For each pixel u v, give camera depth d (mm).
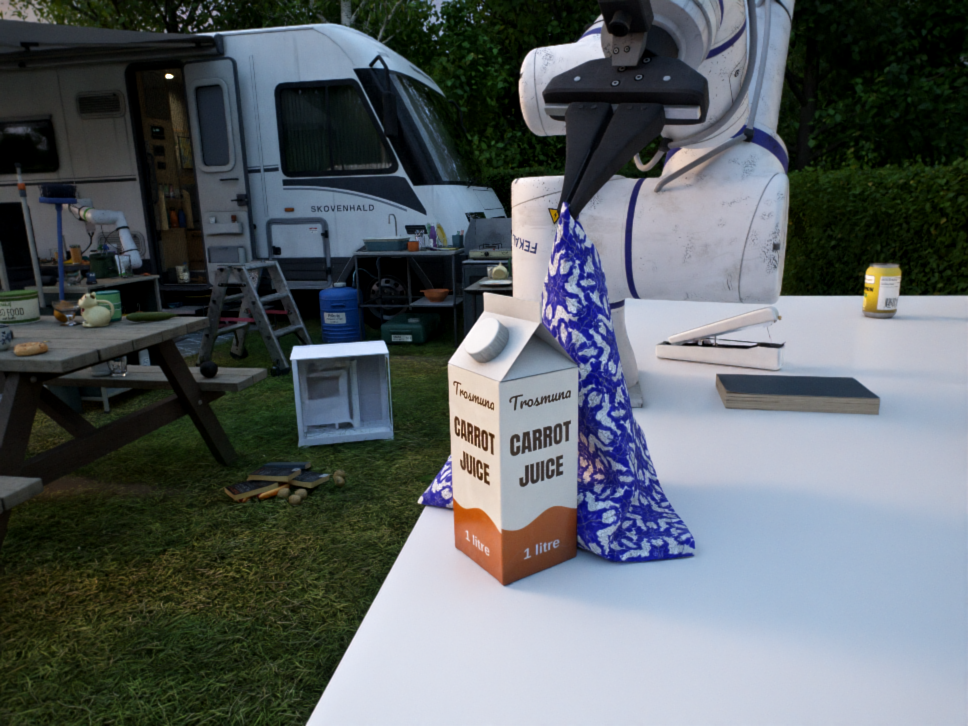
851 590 455
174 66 5961
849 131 10907
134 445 3296
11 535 2377
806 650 396
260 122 5897
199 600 1972
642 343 1250
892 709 350
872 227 5028
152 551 2265
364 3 13077
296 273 6134
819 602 443
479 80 12044
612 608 442
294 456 3081
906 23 11124
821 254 6523
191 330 2445
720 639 408
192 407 2736
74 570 2173
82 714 1548
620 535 517
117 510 2596
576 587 467
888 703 354
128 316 2412
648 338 1293
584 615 435
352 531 2385
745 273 767
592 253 522
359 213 5917
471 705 360
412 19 12734
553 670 385
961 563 485
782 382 890
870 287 1435
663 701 359
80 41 5171
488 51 13980
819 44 11277
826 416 813
